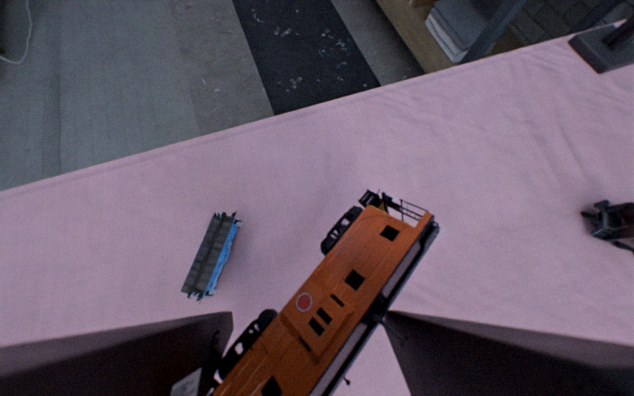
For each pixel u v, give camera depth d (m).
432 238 0.107
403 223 0.105
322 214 0.211
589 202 0.217
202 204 0.213
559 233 0.207
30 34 1.396
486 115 0.250
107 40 1.388
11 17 1.449
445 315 0.184
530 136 0.241
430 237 0.103
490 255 0.200
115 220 0.208
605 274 0.195
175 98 1.246
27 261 0.195
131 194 0.216
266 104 1.237
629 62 0.265
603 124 0.247
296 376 0.081
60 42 1.379
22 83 1.273
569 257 0.200
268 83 1.279
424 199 0.217
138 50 1.362
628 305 0.187
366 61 1.340
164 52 1.358
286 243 0.202
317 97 1.249
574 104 0.255
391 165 0.228
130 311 0.183
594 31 0.278
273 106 1.227
